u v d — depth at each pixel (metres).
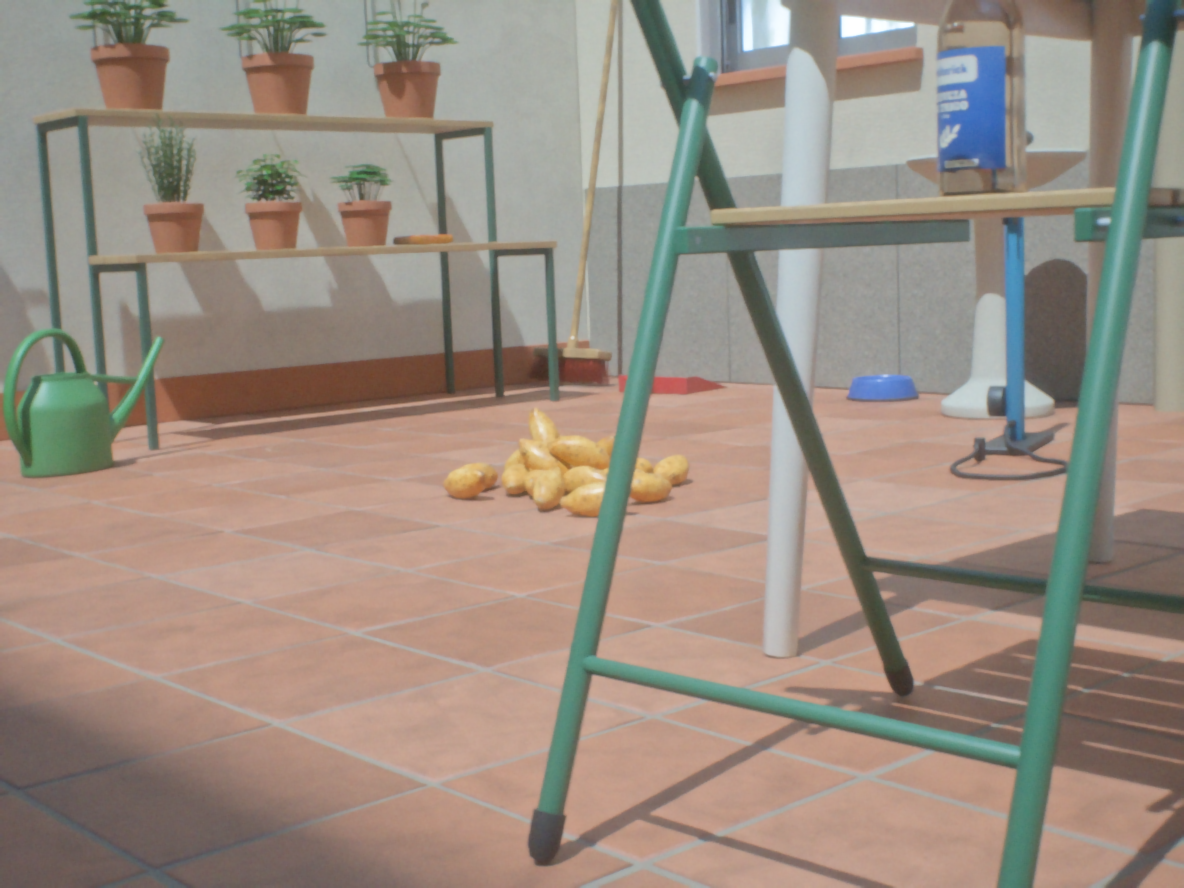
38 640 1.842
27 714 1.535
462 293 4.942
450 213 4.891
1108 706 1.431
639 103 5.001
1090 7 1.927
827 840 1.138
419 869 1.112
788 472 1.607
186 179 3.773
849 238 1.287
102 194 4.141
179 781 1.322
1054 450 3.106
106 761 1.380
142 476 3.233
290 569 2.207
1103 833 1.131
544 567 2.151
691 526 2.420
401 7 4.721
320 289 4.600
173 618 1.928
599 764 1.324
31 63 3.994
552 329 4.438
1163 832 1.129
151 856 1.156
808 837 1.145
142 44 3.872
